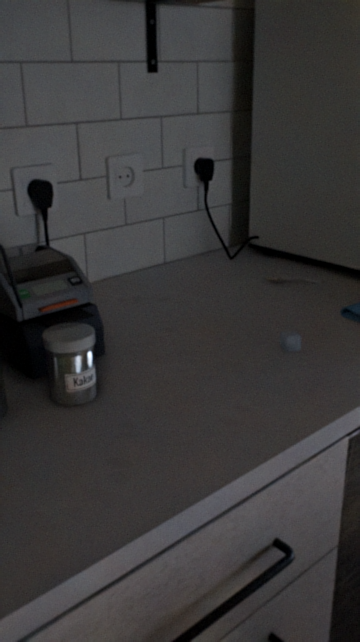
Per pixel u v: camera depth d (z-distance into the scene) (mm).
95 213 1229
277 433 732
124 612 586
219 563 671
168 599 627
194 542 631
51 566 540
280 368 890
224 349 954
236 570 697
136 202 1289
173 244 1389
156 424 754
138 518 596
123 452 700
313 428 741
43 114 1101
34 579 526
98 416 774
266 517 710
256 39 1290
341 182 1227
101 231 1251
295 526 760
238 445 709
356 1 1110
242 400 806
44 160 1126
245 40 1370
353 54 1139
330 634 927
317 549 815
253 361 913
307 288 1213
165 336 1004
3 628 492
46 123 1110
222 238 1489
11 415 779
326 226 1279
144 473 663
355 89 1154
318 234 1299
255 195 1400
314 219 1297
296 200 1319
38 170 1111
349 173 1208
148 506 612
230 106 1393
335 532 837
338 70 1170
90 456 694
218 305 1132
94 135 1181
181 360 920
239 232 1523
